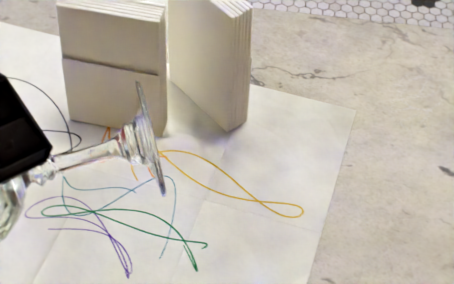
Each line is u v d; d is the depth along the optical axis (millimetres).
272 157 808
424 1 2222
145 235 744
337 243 746
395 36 930
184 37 814
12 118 463
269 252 736
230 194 777
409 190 787
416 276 725
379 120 845
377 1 2216
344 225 759
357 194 782
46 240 738
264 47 912
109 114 814
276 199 775
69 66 784
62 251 731
